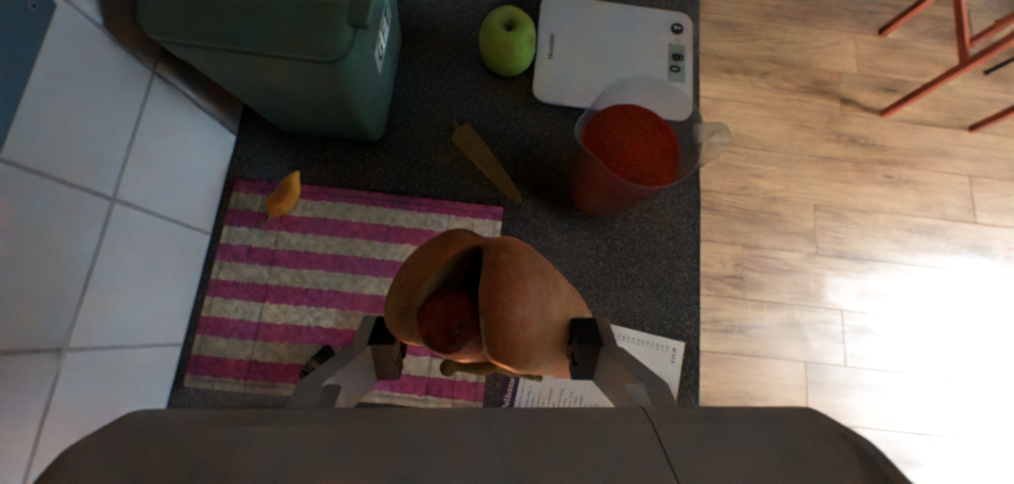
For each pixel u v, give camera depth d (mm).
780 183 1553
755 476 93
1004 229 1575
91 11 321
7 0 261
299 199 494
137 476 88
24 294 297
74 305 333
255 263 476
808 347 1434
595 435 100
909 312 1484
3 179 276
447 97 538
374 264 484
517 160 527
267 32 323
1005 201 1599
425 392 460
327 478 89
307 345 462
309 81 371
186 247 446
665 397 120
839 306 1471
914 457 1383
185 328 458
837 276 1494
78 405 346
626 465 94
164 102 396
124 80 354
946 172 1609
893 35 1722
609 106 437
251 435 97
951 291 1510
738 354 1413
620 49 549
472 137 497
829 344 1441
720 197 1525
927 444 1395
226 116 486
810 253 1505
